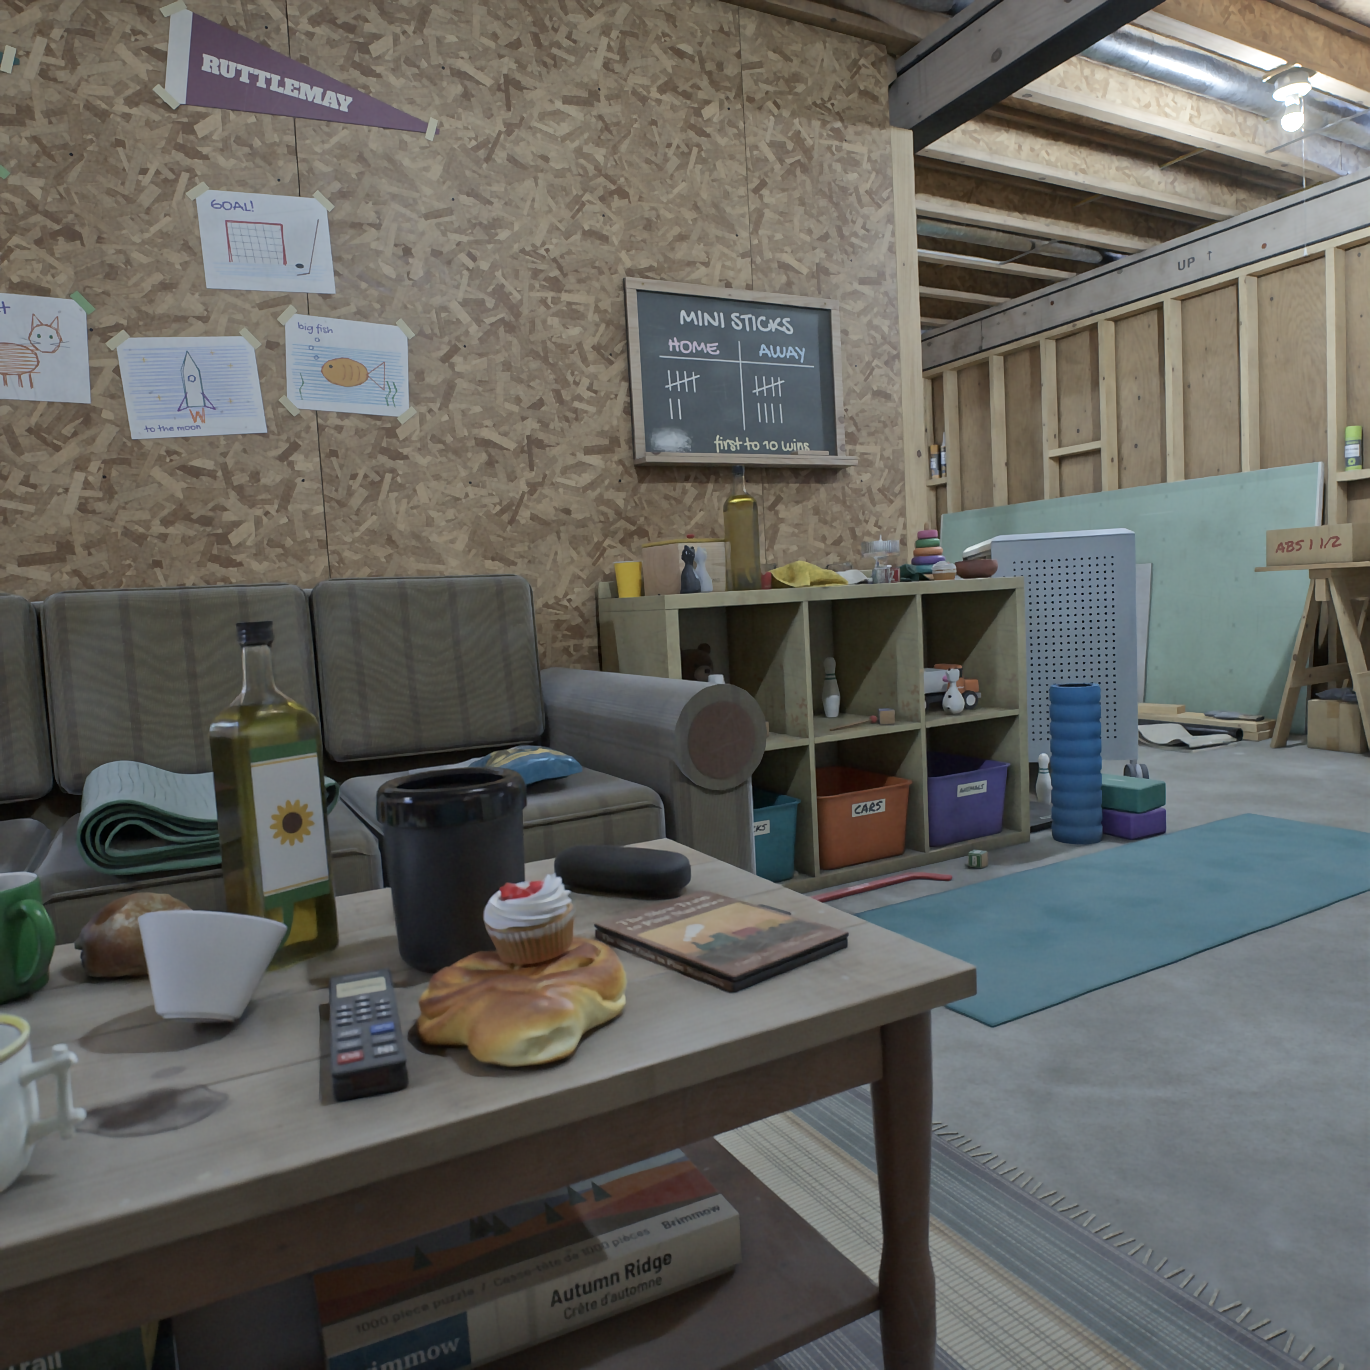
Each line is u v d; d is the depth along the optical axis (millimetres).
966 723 3012
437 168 2384
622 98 2596
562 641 2605
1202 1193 1191
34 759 1847
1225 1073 1476
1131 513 5199
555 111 2513
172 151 2118
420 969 834
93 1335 538
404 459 2389
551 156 2515
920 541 2964
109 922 861
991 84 2785
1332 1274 1034
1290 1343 942
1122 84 3544
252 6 2173
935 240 5034
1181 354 5012
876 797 2612
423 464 2411
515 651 2293
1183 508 4929
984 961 1969
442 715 2212
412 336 2379
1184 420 5042
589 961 732
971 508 6432
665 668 2302
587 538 2621
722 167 2745
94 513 2092
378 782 1984
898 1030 785
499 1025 652
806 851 2540
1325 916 2107
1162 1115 1372
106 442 2095
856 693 2888
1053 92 3350
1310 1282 1025
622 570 2542
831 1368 949
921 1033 788
